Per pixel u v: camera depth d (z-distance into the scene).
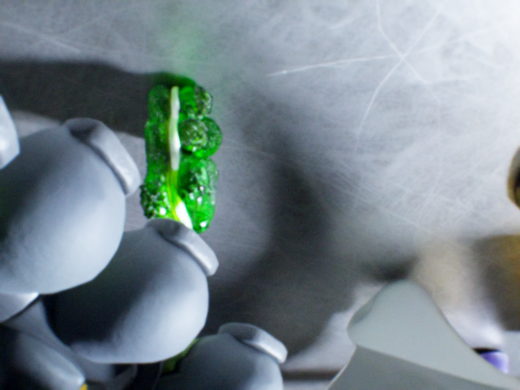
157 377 0.072
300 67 0.105
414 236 0.152
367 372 0.194
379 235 0.150
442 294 0.181
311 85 0.109
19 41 0.095
